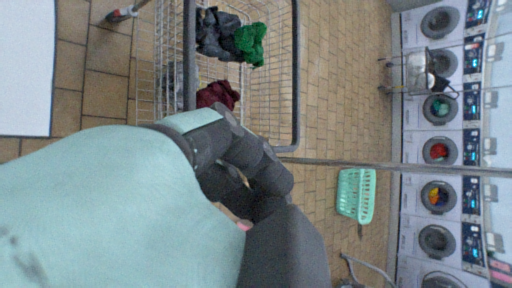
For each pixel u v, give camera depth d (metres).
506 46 4.840
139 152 0.063
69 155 0.059
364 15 3.648
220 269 0.055
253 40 1.124
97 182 0.054
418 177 4.281
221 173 0.172
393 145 4.541
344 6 3.161
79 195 0.051
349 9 3.269
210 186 0.167
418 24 4.339
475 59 3.832
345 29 3.171
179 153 0.072
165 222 0.057
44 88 0.344
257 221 0.171
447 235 3.917
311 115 2.601
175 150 0.071
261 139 0.176
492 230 4.820
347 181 2.937
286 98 2.295
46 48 0.346
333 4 2.946
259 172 0.174
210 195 0.180
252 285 0.051
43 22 0.345
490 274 3.757
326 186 2.833
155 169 0.063
